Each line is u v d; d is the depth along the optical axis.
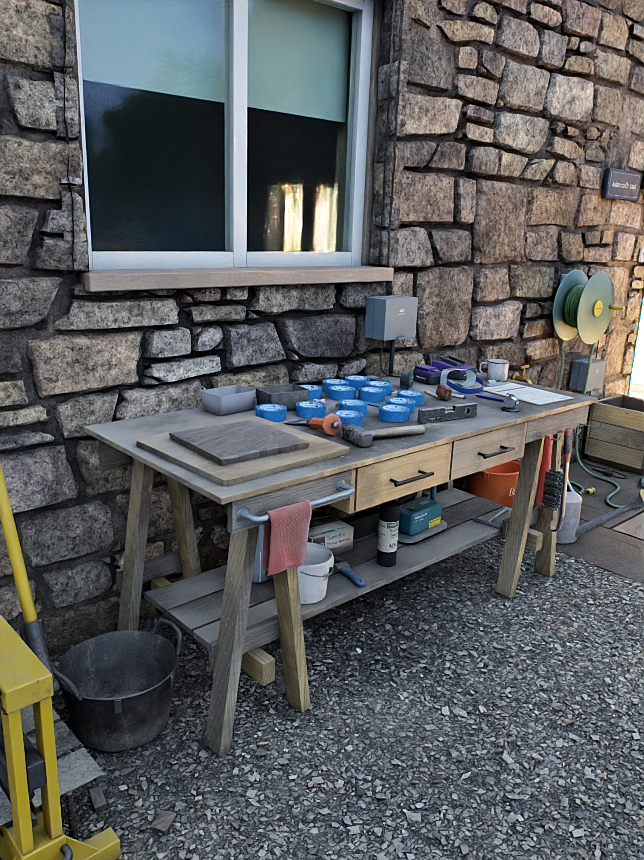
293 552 1.800
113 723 1.935
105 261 2.366
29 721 1.798
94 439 2.376
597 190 4.100
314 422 2.247
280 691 2.273
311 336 2.888
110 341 2.313
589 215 4.086
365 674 2.378
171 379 2.486
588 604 2.875
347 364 3.060
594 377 4.313
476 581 3.028
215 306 2.545
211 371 2.602
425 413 2.369
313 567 2.226
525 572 3.127
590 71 3.749
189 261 2.576
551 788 1.916
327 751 2.020
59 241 2.123
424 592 2.919
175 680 2.307
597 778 1.952
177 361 2.498
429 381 2.960
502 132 3.385
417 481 2.196
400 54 2.842
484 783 1.922
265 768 1.947
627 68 3.979
